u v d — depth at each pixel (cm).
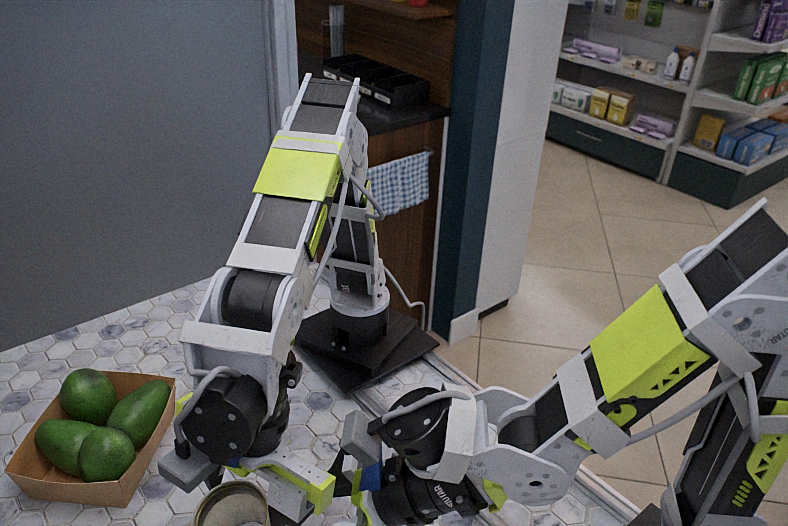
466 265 226.8
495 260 241.1
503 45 188.2
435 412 51.8
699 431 54.5
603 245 311.5
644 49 400.5
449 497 54.5
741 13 337.2
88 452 72.1
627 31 405.7
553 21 200.7
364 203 76.5
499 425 56.4
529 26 194.6
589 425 47.4
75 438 77.2
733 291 41.3
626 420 47.0
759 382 46.4
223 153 109.5
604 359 49.0
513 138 214.5
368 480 56.4
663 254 305.9
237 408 48.4
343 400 93.0
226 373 49.8
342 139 62.0
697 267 45.8
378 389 95.2
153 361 98.9
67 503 76.8
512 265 250.5
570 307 266.2
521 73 202.1
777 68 318.5
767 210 350.2
